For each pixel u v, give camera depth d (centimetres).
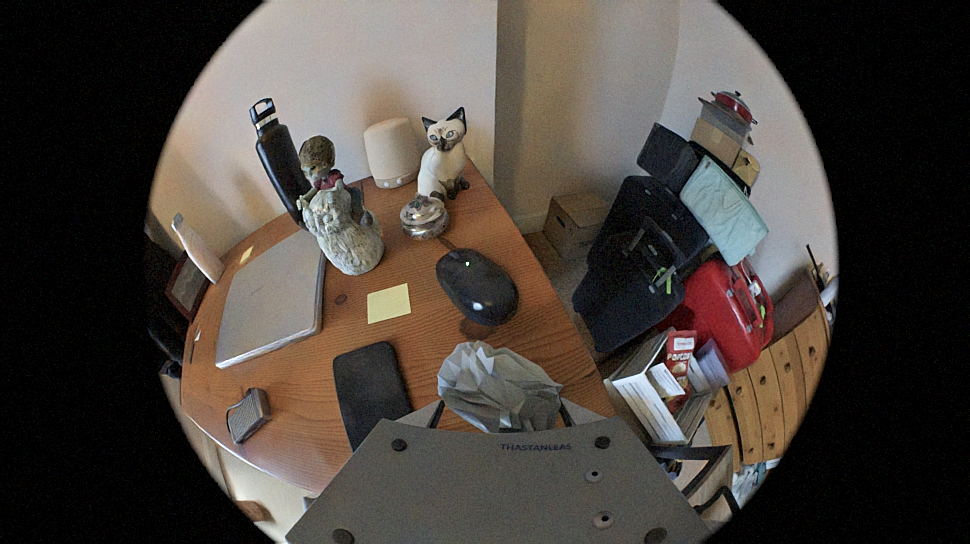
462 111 20.9
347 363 14.3
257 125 10.3
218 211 17.7
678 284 47.0
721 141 32.5
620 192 72.8
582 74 57.5
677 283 47.2
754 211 18.8
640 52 42.4
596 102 70.8
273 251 22.0
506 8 29.4
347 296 19.8
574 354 16.6
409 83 27.6
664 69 48.1
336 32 10.6
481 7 16.2
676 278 47.0
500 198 106.5
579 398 14.1
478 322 18.2
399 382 14.0
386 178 31.6
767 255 33.4
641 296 51.5
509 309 17.3
